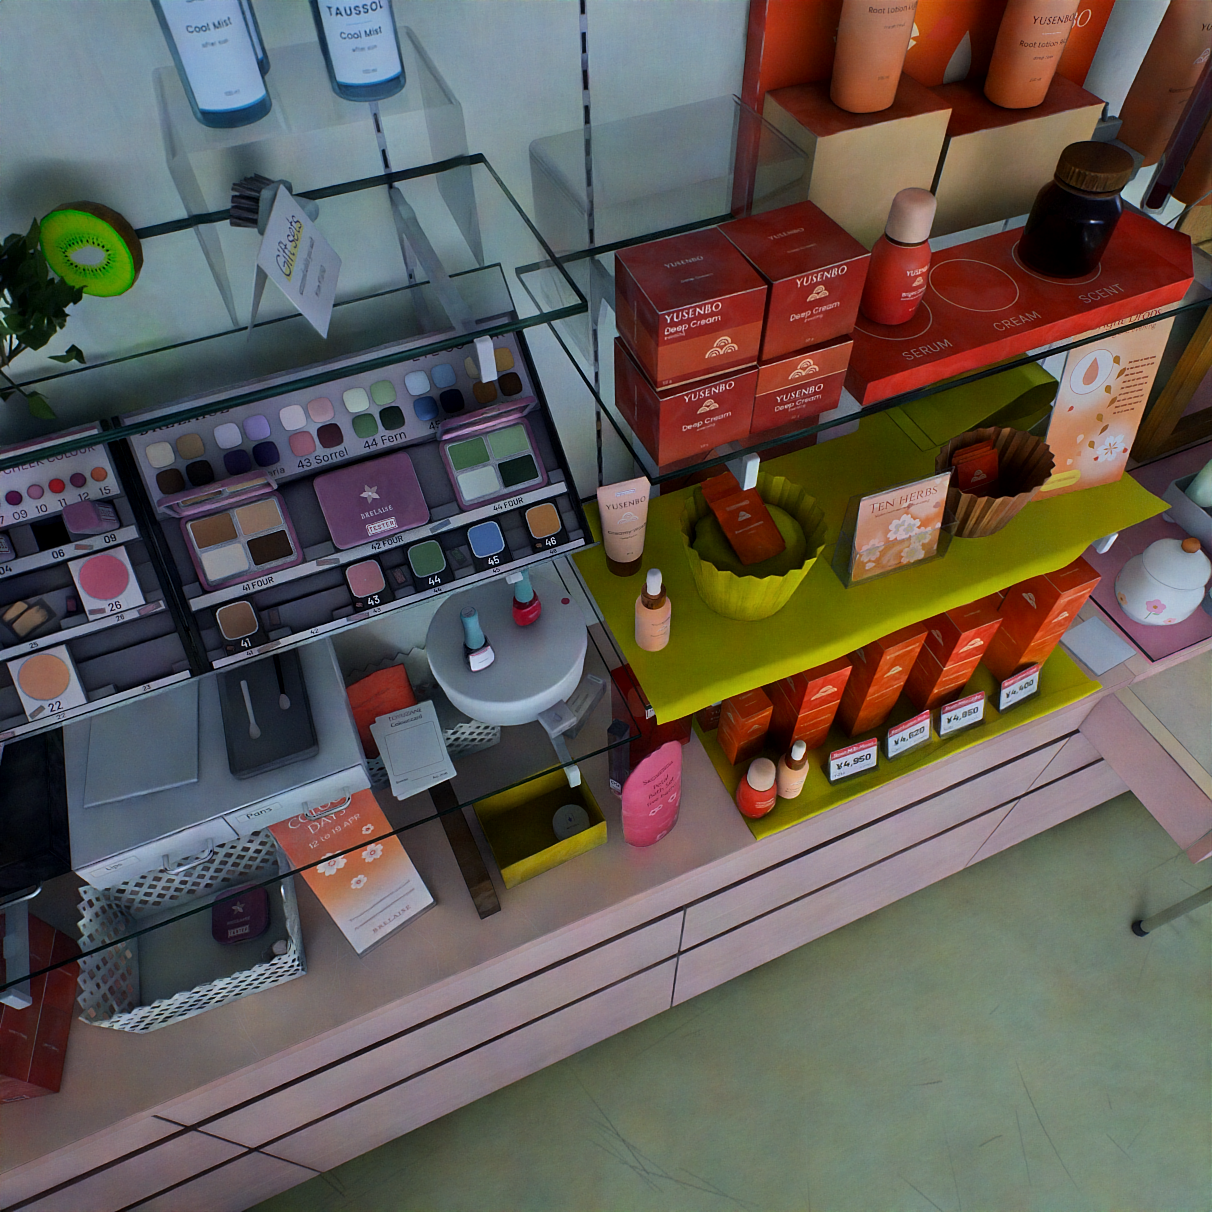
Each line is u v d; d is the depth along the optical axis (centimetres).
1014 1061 154.6
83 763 76.1
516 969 104.9
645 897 99.5
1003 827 157.2
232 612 64.9
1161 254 70.8
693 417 58.1
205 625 65.5
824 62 69.6
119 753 76.1
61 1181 95.7
